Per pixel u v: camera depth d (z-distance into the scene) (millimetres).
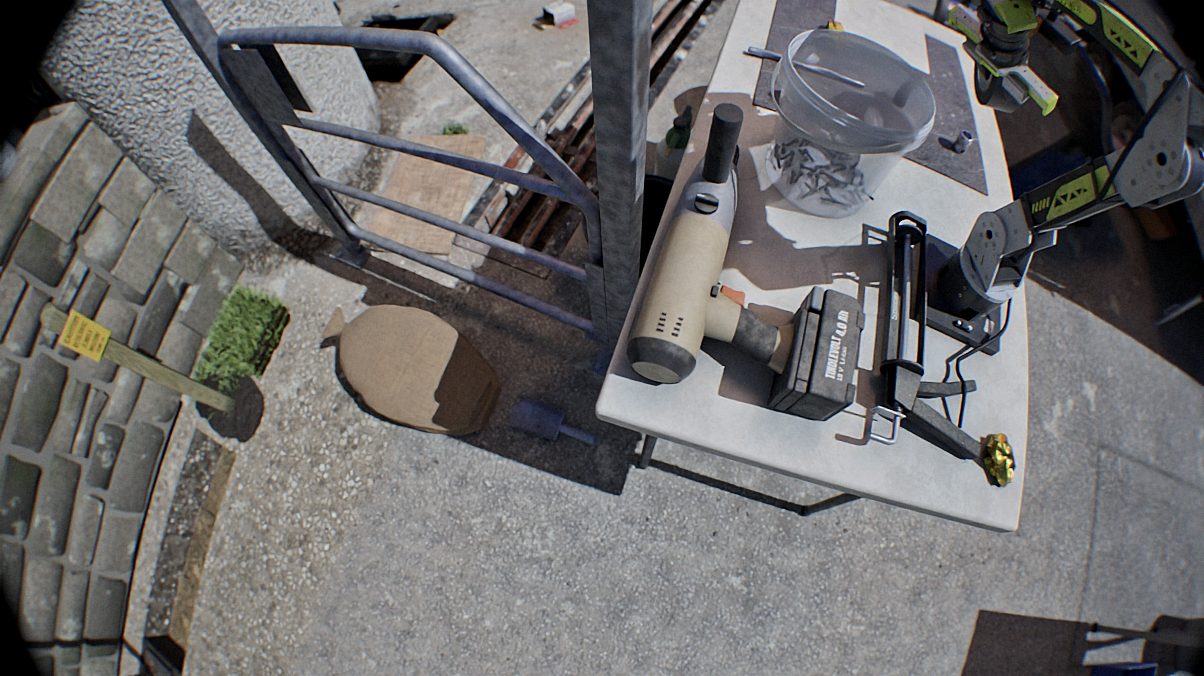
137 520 1144
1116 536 1116
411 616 1130
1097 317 1400
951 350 569
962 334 559
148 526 1169
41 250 644
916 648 1072
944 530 1179
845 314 499
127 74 678
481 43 1841
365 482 1246
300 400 1322
